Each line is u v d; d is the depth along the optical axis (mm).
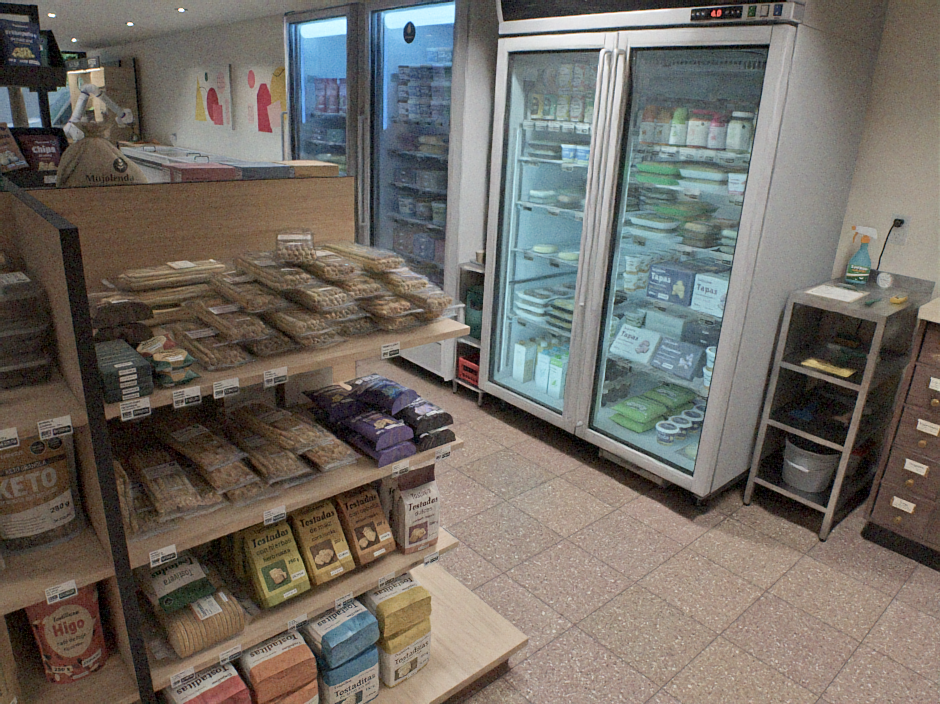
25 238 1198
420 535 1662
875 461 2797
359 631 1488
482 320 3232
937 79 2361
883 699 1747
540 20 2615
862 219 2660
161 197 1461
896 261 2593
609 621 2011
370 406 1718
